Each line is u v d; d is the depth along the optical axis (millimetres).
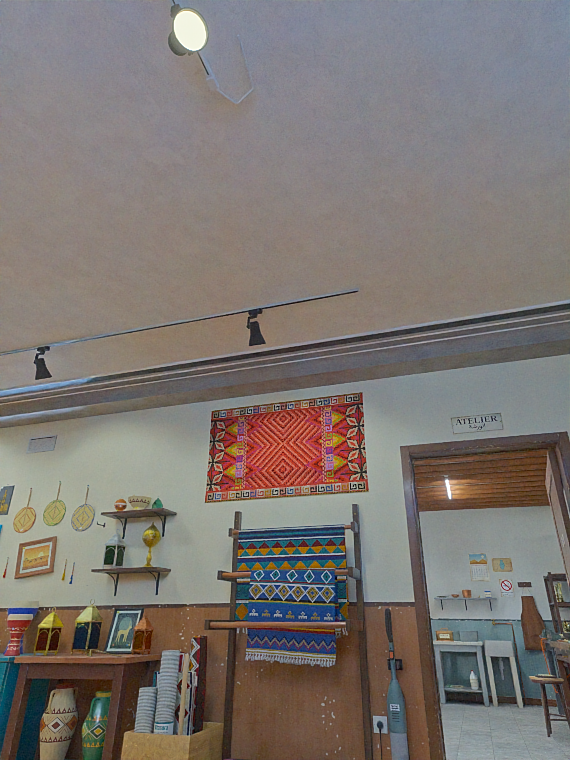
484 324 3559
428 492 8060
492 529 8833
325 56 1930
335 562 3436
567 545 3494
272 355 3994
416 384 3919
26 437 4927
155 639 3752
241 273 3096
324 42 1886
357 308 3432
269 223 2712
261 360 4034
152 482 4294
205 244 2864
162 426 4493
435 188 2496
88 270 3083
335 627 3029
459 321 3551
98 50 1921
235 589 3665
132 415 4644
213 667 3548
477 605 8453
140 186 2493
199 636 3508
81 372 4324
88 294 3305
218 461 4173
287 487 3898
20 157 2353
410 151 2305
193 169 2398
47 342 3869
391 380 3996
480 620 8358
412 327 3614
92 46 1908
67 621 4025
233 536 3750
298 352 3936
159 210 2634
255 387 4190
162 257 2968
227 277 3133
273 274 3103
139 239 2832
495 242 2845
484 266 3032
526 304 3388
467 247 2881
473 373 3815
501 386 3712
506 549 8648
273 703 3345
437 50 1913
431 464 6732
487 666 7784
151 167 2391
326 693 3274
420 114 2142
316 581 3285
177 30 1634
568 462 3367
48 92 2071
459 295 3296
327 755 3143
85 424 4770
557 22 1835
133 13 1807
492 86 2038
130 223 2721
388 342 3767
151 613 3839
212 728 3225
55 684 3575
